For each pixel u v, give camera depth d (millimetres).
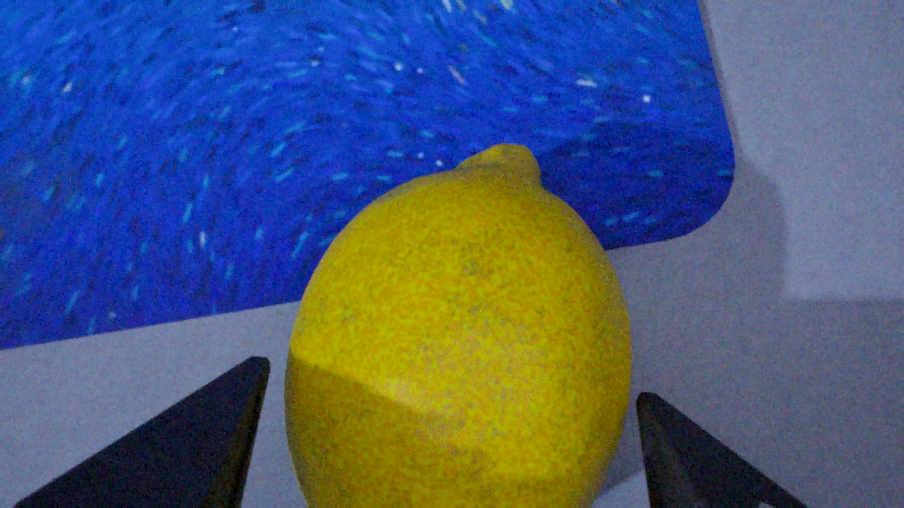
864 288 209
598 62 218
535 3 221
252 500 196
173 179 209
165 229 206
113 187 208
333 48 217
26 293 202
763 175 215
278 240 206
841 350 206
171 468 115
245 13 219
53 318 201
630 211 209
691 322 207
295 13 219
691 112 215
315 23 218
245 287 204
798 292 209
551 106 215
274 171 210
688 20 221
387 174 210
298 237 206
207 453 120
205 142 211
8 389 201
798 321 207
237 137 212
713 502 124
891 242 212
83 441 198
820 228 212
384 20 219
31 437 198
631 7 221
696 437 143
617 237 208
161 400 201
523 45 218
